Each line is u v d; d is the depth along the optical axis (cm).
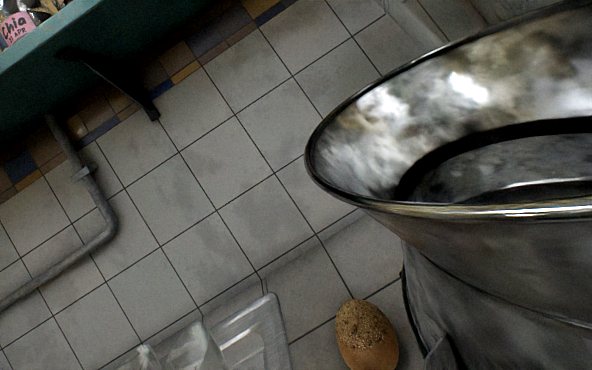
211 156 49.9
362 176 14.3
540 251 5.4
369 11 48.1
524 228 5.1
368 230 43.3
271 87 49.3
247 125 49.4
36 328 51.9
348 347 27.4
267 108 49.2
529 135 13.3
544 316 6.9
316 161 13.3
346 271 38.8
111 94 52.1
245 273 48.4
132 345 49.9
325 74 48.4
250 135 49.3
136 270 50.4
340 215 47.2
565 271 5.5
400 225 7.7
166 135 50.9
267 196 48.6
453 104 15.4
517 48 13.1
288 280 44.1
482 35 14.2
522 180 15.7
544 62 12.3
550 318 6.8
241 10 50.3
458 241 6.5
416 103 16.5
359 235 43.5
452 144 15.3
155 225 50.4
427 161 15.5
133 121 51.6
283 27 49.5
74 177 49.1
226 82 50.1
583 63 11.1
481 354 8.6
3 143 50.6
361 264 38.4
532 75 12.7
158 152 50.9
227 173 49.4
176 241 49.9
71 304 51.4
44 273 49.5
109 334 50.4
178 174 50.3
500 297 7.7
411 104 16.6
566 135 12.6
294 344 33.8
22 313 52.3
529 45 12.6
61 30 29.9
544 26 12.0
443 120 15.6
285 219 48.1
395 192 14.3
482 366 8.6
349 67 48.1
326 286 38.6
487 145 14.5
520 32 12.8
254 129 49.3
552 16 11.7
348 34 48.3
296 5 49.4
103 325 50.6
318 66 48.6
